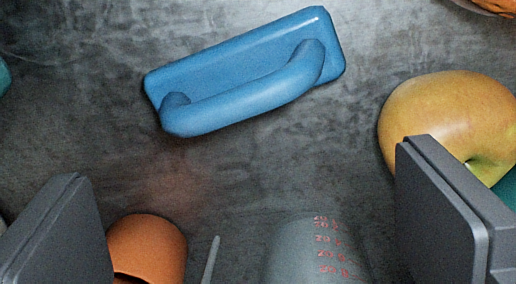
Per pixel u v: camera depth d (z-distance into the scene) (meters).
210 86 0.227
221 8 0.245
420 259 0.095
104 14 0.251
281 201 0.303
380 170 0.287
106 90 0.272
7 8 0.252
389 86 0.261
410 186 0.096
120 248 0.275
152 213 0.313
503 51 0.248
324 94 0.265
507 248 0.068
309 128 0.276
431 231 0.087
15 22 0.256
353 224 0.308
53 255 0.082
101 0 0.247
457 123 0.199
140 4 0.247
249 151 0.286
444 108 0.203
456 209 0.074
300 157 0.286
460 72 0.224
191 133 0.198
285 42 0.215
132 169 0.297
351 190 0.295
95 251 0.101
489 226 0.068
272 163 0.289
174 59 0.260
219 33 0.252
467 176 0.081
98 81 0.269
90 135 0.287
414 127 0.206
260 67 0.221
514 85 0.256
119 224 0.303
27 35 0.259
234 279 0.338
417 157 0.093
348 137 0.277
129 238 0.285
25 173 0.303
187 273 0.338
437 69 0.255
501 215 0.069
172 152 0.290
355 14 0.243
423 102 0.209
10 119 0.285
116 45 0.258
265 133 0.279
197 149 0.288
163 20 0.250
